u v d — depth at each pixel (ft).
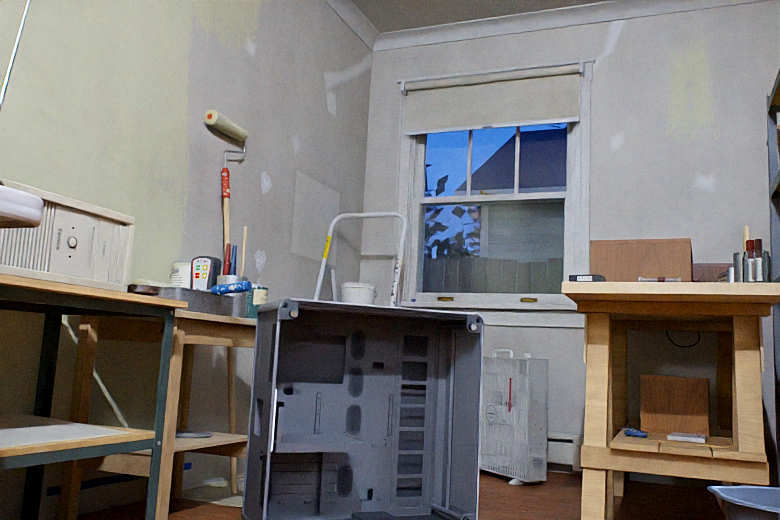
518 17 12.781
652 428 8.253
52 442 4.981
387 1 12.523
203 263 7.596
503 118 12.619
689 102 11.613
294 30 11.151
